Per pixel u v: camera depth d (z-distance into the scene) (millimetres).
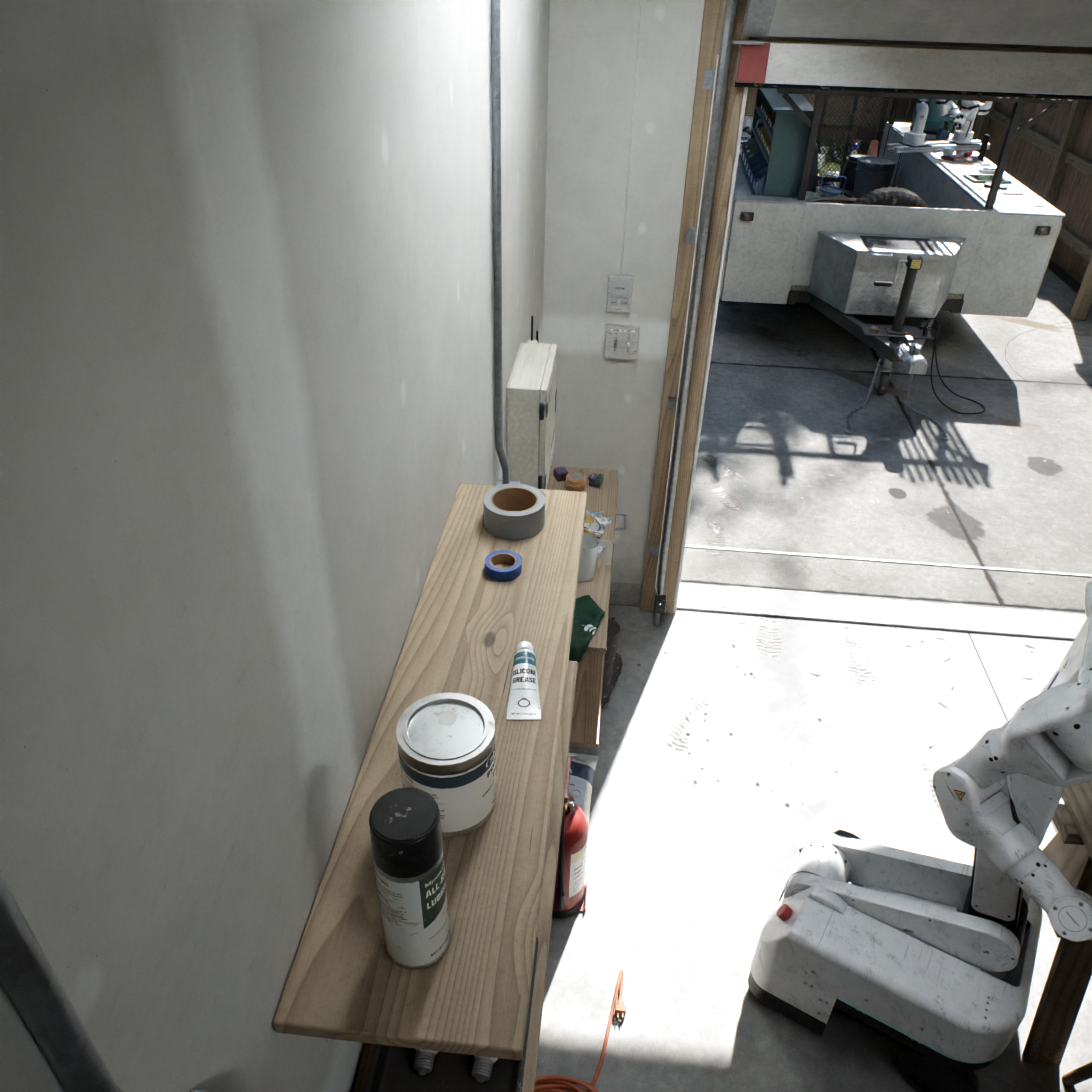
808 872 2342
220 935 714
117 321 504
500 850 1009
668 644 3624
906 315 5519
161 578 576
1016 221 5522
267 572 756
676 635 3671
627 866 2770
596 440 3386
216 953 709
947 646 3653
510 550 1487
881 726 3279
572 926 2600
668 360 3137
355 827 1030
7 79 402
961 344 6309
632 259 2984
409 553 1296
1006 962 2077
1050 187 7886
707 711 3322
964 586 3989
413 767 971
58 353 453
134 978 580
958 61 2498
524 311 2541
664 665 3522
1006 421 5337
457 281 1504
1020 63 2487
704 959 2527
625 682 3438
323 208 826
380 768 1102
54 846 481
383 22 969
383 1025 847
